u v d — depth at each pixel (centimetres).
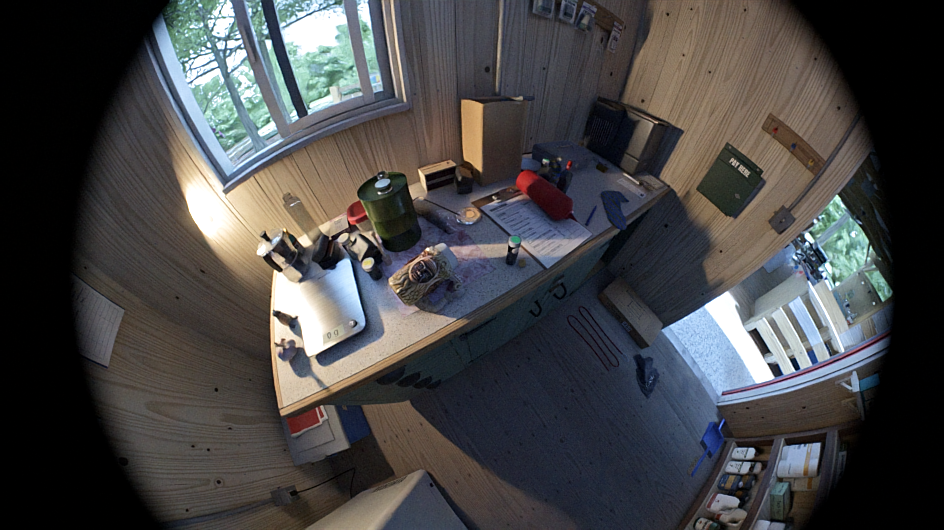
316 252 40.6
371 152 50.6
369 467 75.8
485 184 66.3
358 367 33.0
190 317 31.1
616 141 77.6
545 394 106.1
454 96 50.2
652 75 56.5
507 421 97.6
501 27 34.8
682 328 125.5
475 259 48.2
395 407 99.3
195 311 32.5
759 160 33.0
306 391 28.6
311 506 38.8
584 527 53.9
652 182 79.8
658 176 88.1
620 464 75.6
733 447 50.2
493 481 76.9
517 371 114.6
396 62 35.1
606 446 84.1
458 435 92.5
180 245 20.9
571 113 77.6
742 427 55.3
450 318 39.8
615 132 75.2
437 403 102.7
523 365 116.7
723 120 40.0
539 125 75.7
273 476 34.8
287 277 41.5
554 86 61.7
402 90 42.4
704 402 86.6
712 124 46.0
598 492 67.1
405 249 49.1
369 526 25.8
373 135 47.0
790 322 63.4
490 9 29.9
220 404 32.5
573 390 106.6
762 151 29.7
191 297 29.6
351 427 73.2
